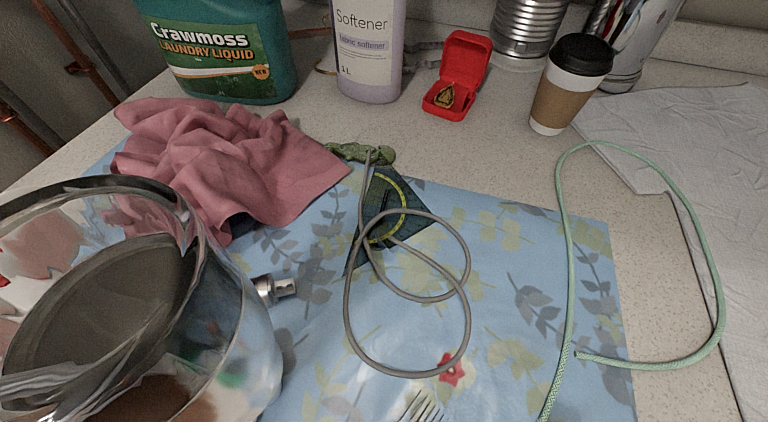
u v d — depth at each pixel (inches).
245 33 14.00
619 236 12.66
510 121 16.84
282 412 8.85
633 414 9.03
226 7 13.30
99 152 14.75
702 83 19.50
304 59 20.05
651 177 14.39
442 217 12.96
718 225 12.90
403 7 13.98
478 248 12.14
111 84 24.30
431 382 9.38
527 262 11.84
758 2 18.21
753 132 16.50
